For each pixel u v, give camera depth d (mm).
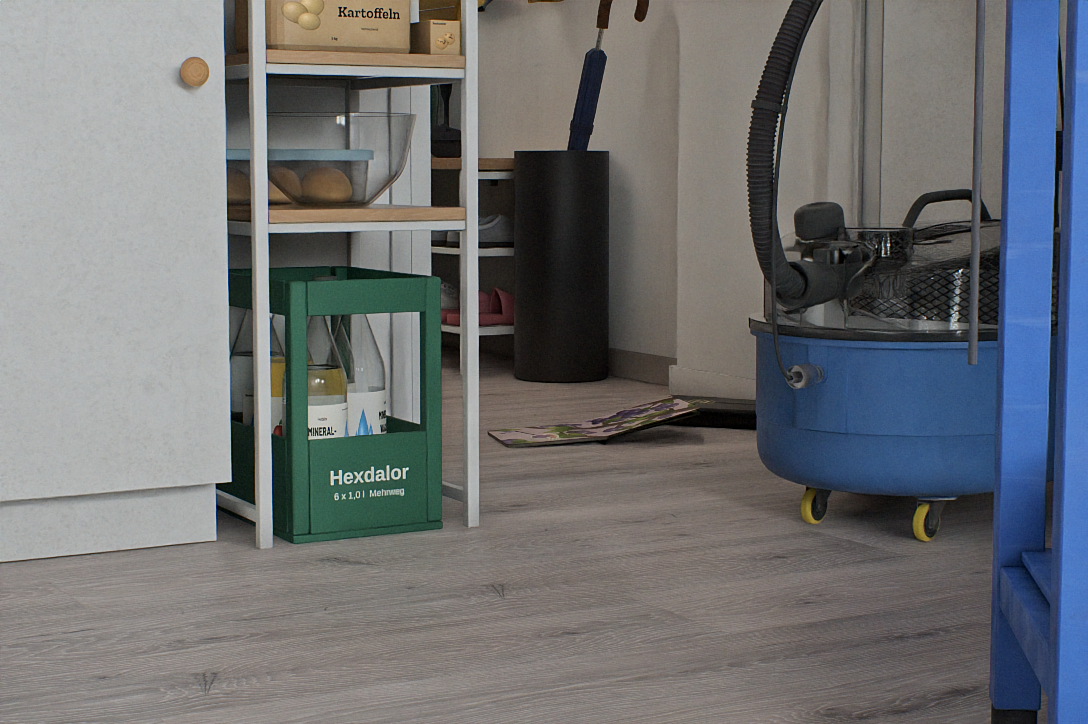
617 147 4066
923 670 1725
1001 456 1509
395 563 2186
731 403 3369
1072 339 1187
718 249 3620
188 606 1974
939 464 2232
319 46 2267
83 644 1818
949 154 2954
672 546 2283
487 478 2775
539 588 2058
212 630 1873
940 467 2233
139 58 2148
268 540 2267
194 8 2175
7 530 2183
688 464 2904
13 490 2122
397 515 2359
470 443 2389
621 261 4076
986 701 1626
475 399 2387
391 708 1605
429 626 1889
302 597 2015
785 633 1861
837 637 1845
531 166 3950
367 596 2020
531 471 2838
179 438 2211
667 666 1739
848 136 3216
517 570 2148
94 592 2038
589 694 1647
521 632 1865
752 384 3526
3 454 2113
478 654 1781
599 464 2903
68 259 2129
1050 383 2293
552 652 1789
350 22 2281
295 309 2268
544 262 3955
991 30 2860
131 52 2143
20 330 2110
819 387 2266
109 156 2142
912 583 2082
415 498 2369
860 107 3172
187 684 1679
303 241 2673
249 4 2205
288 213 2243
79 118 2121
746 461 2933
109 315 2158
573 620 1914
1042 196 1485
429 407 2367
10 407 2112
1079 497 1196
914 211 2389
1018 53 1476
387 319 2747
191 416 2216
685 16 3677
